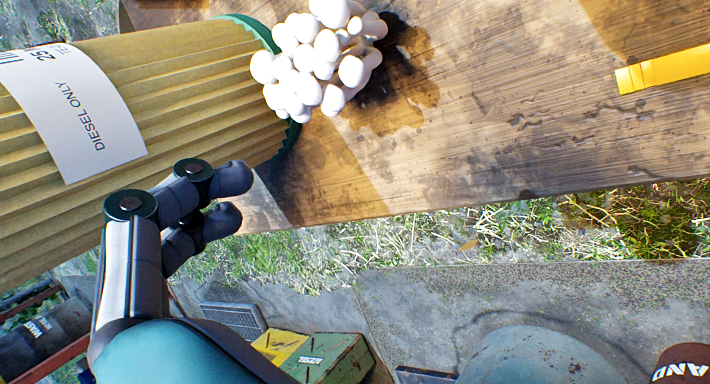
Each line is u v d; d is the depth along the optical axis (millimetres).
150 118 307
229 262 2441
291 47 302
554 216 1232
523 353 1334
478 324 1564
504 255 1383
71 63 287
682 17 234
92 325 119
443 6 306
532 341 1369
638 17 245
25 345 4275
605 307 1254
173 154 330
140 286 123
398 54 342
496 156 331
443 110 340
